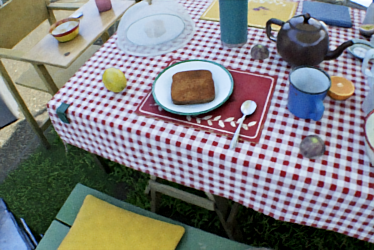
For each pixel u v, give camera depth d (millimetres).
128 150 712
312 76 630
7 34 1120
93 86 780
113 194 1399
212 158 604
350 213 538
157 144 651
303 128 611
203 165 632
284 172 548
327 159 553
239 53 807
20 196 1435
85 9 1133
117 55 866
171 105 676
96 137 748
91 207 822
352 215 540
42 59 919
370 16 803
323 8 904
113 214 792
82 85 790
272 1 990
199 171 656
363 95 655
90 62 860
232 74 742
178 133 639
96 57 873
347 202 521
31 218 1343
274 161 566
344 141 576
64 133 812
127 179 1422
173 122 656
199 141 619
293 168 550
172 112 649
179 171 692
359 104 638
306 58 685
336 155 557
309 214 590
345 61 744
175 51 844
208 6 1013
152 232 751
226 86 695
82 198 887
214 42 855
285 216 621
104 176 1473
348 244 1095
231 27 775
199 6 1019
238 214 1251
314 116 603
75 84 797
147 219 787
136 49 837
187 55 825
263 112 646
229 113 655
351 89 628
